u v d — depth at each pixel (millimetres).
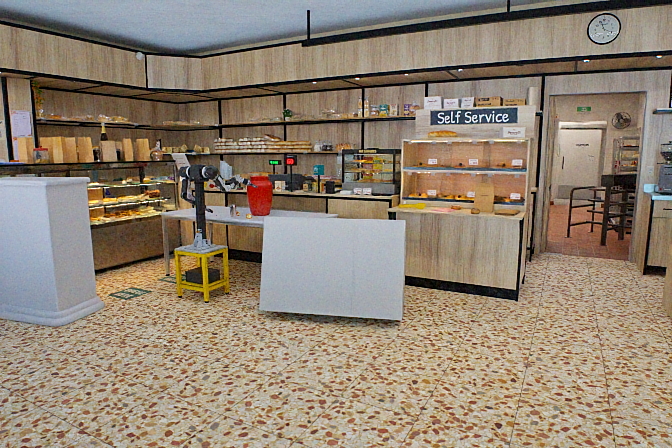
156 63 6838
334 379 2593
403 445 1987
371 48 5711
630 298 3986
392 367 2738
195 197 3992
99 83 6112
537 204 5725
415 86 6294
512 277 3939
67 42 5654
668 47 4217
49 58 5469
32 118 5657
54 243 3326
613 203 6380
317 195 4793
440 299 4027
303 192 4939
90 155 4711
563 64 4897
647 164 5089
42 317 3390
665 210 4562
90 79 5991
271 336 3215
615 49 4441
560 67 5070
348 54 5876
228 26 6489
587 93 5283
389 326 3399
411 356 2887
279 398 2386
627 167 7269
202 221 4022
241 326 3402
